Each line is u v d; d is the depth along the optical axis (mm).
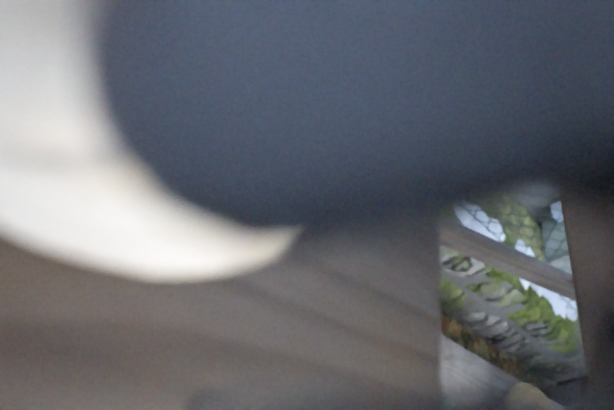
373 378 100
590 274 229
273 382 81
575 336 1759
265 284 86
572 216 249
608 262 226
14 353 53
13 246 57
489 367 1215
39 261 58
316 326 93
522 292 1530
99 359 61
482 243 917
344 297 101
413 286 121
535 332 1612
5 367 52
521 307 1514
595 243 234
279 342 85
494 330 1606
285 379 83
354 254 108
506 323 1590
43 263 59
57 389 56
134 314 66
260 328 83
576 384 1778
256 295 84
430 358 117
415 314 118
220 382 73
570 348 1713
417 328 117
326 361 92
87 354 60
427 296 124
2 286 54
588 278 228
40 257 59
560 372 1868
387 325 109
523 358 1790
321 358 91
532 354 1766
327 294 98
